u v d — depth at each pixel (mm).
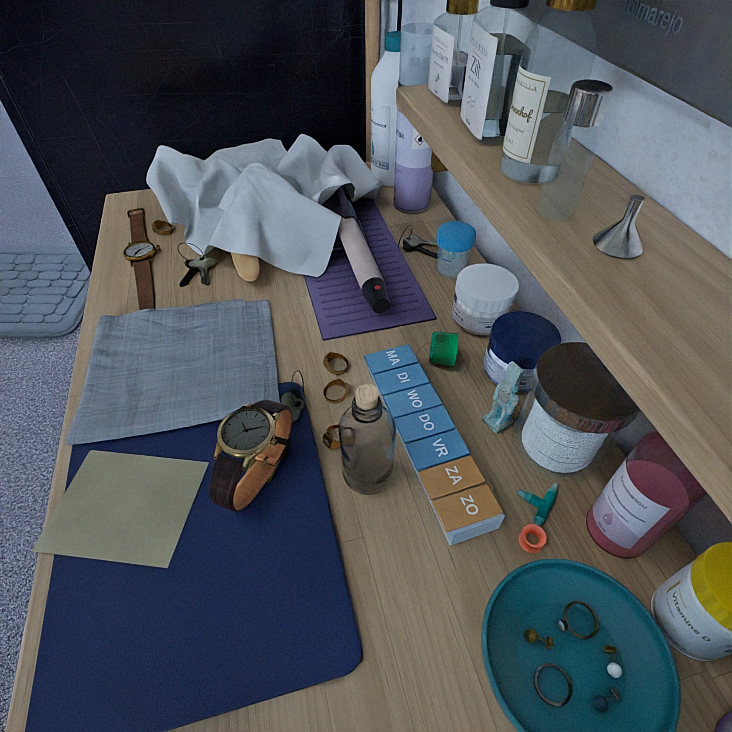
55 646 297
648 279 276
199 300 522
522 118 320
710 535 348
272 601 314
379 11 741
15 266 1789
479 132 384
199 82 800
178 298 525
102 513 354
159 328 486
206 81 802
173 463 382
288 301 521
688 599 274
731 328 249
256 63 802
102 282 543
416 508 362
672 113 311
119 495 364
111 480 372
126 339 476
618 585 307
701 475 206
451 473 356
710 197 297
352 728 274
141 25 728
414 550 341
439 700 283
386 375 420
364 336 485
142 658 293
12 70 727
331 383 437
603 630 304
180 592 318
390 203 658
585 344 357
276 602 314
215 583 322
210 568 329
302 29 784
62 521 350
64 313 1617
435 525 354
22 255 1828
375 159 667
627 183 351
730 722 262
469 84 387
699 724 275
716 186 292
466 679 290
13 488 1200
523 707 274
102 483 371
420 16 659
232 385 432
